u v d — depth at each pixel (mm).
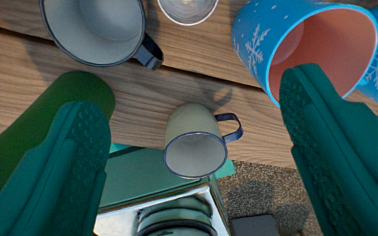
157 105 322
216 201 401
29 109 204
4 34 250
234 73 305
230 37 275
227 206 1822
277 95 221
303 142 74
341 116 58
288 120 89
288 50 285
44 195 59
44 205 57
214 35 272
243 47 227
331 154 53
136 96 311
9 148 155
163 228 371
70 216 69
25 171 64
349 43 196
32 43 256
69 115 80
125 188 426
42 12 169
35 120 185
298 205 1926
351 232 52
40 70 275
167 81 301
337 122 58
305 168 74
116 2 237
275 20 177
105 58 215
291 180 1696
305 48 266
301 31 271
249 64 217
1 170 139
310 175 72
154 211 394
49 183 61
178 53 281
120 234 431
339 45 210
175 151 333
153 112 329
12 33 257
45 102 210
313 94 66
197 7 193
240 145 387
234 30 257
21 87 286
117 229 419
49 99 215
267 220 1886
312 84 69
